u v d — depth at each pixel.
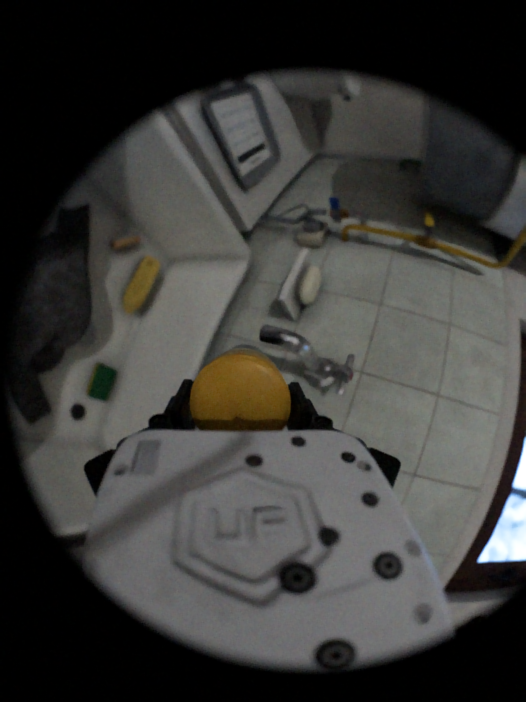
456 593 0.248
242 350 0.142
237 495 0.052
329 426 0.113
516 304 0.356
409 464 0.332
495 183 0.193
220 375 0.117
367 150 0.549
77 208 0.180
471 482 0.294
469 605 0.194
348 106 0.362
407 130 0.393
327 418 0.121
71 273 0.187
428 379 0.361
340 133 0.499
